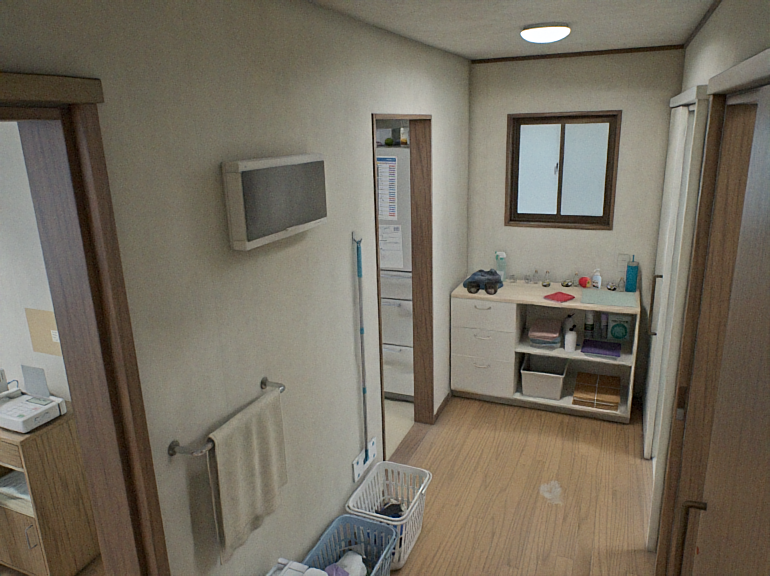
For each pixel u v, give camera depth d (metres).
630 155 3.730
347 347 2.510
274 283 1.939
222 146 1.637
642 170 3.724
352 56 2.337
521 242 4.161
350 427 2.605
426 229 3.468
